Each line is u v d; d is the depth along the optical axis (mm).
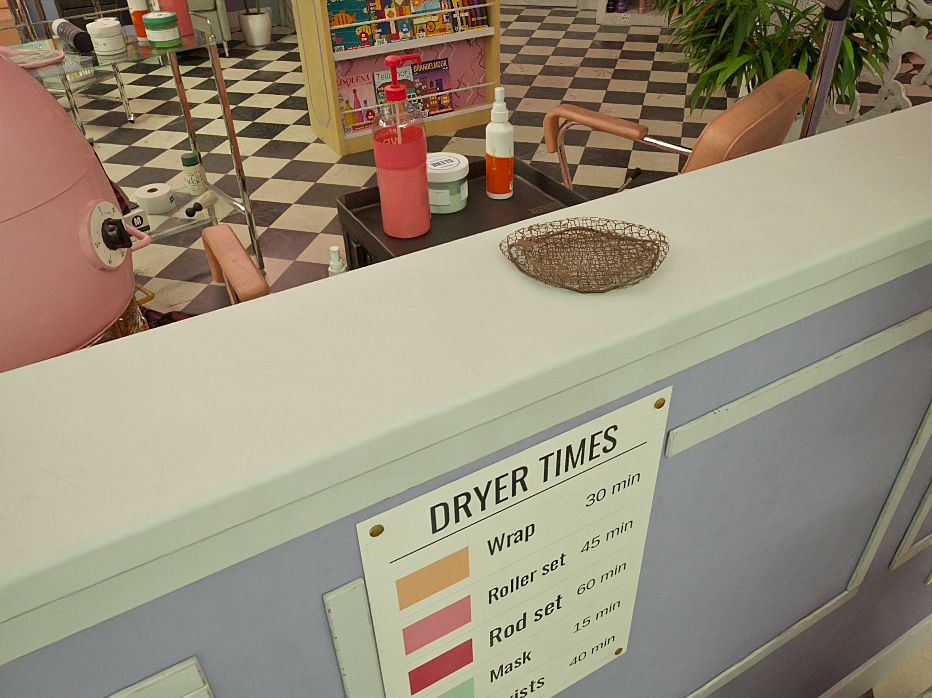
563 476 548
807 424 723
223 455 381
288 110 4329
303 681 515
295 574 455
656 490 635
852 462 835
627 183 2225
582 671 743
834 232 564
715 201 611
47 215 890
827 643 1176
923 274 686
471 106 4078
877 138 717
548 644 674
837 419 754
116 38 2117
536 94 4477
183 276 2802
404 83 3799
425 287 511
